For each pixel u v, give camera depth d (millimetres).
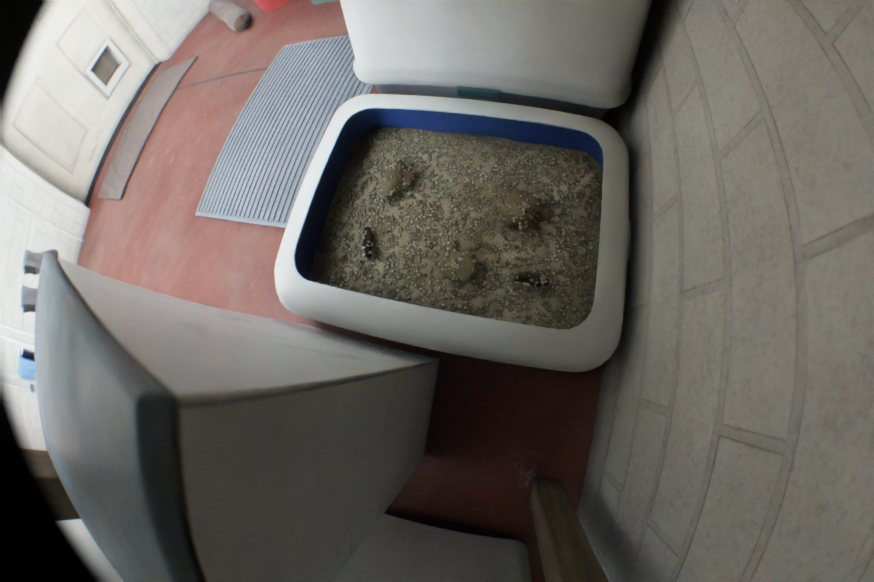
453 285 465
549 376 470
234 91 649
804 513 75
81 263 464
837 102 102
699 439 194
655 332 323
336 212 496
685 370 246
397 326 365
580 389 465
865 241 89
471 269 442
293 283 373
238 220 527
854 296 93
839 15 80
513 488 415
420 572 242
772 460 116
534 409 455
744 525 110
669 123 352
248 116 611
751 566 84
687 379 238
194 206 540
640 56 476
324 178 473
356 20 366
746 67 190
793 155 146
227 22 718
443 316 368
